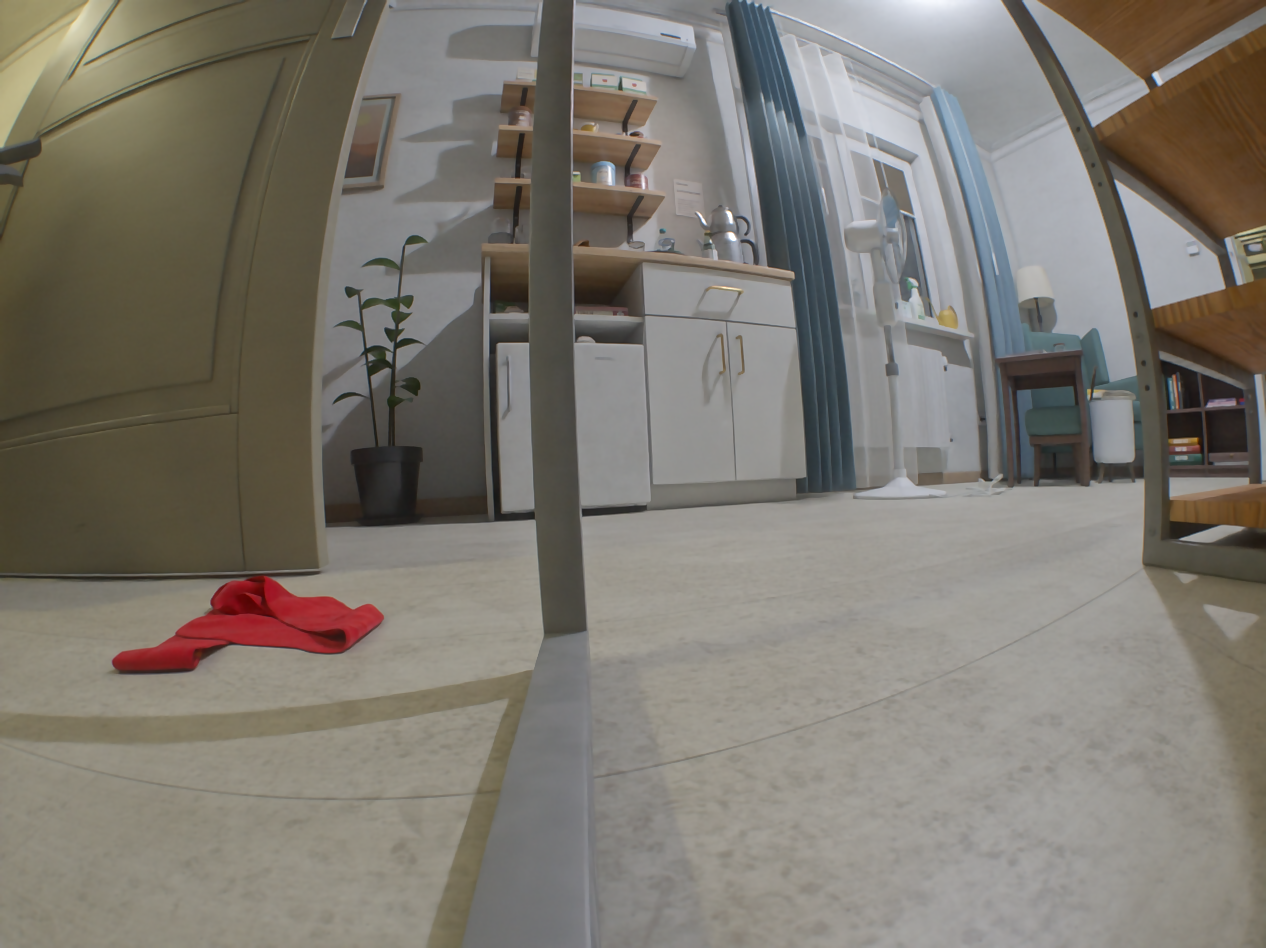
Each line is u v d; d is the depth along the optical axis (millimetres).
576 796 106
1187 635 161
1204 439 1552
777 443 1684
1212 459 1526
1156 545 302
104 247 411
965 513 924
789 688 218
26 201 305
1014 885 73
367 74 557
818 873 98
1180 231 1546
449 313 1777
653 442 1549
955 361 2610
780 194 1846
